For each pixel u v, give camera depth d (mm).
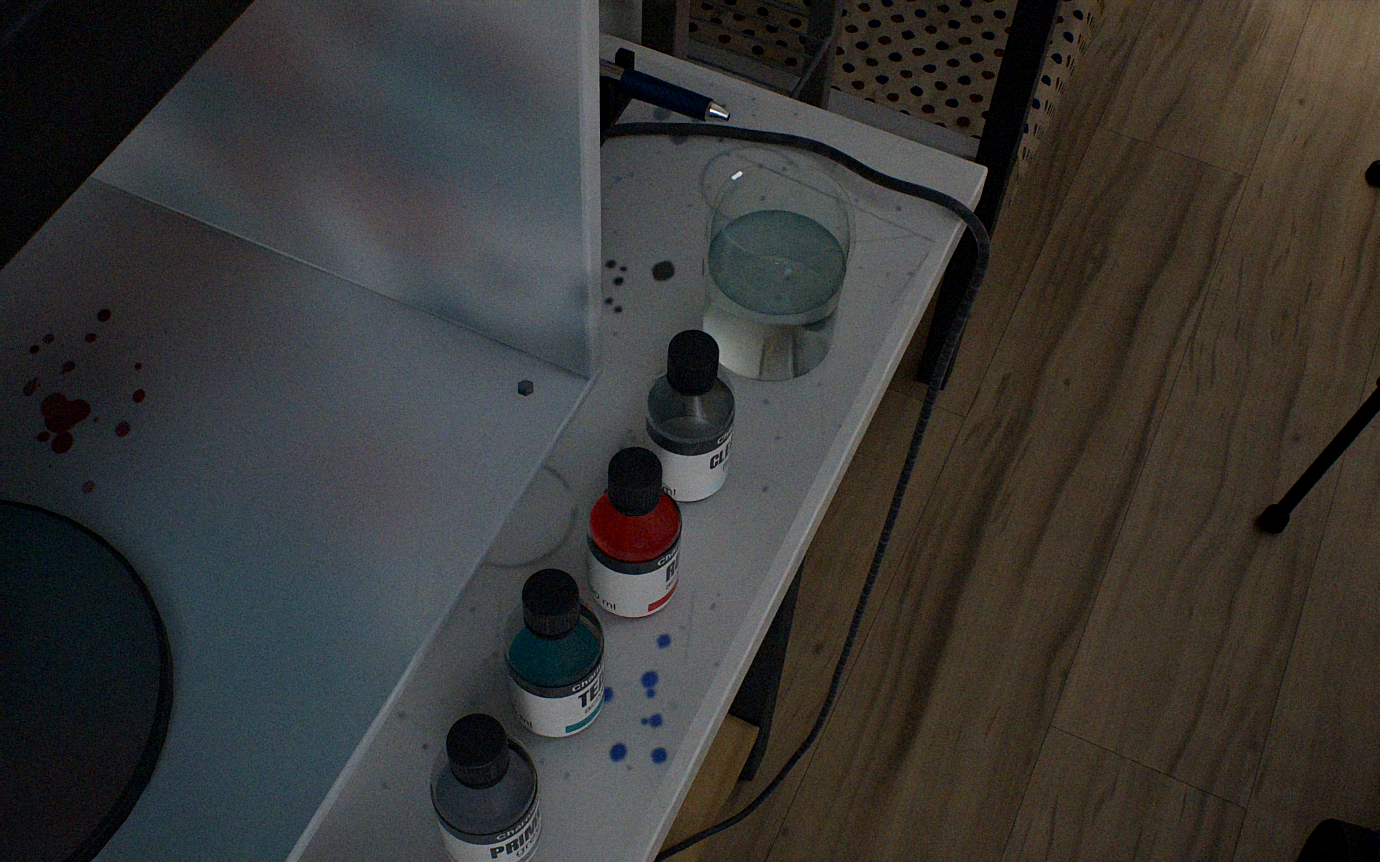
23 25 298
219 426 715
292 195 726
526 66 589
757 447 730
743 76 1266
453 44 598
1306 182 1938
